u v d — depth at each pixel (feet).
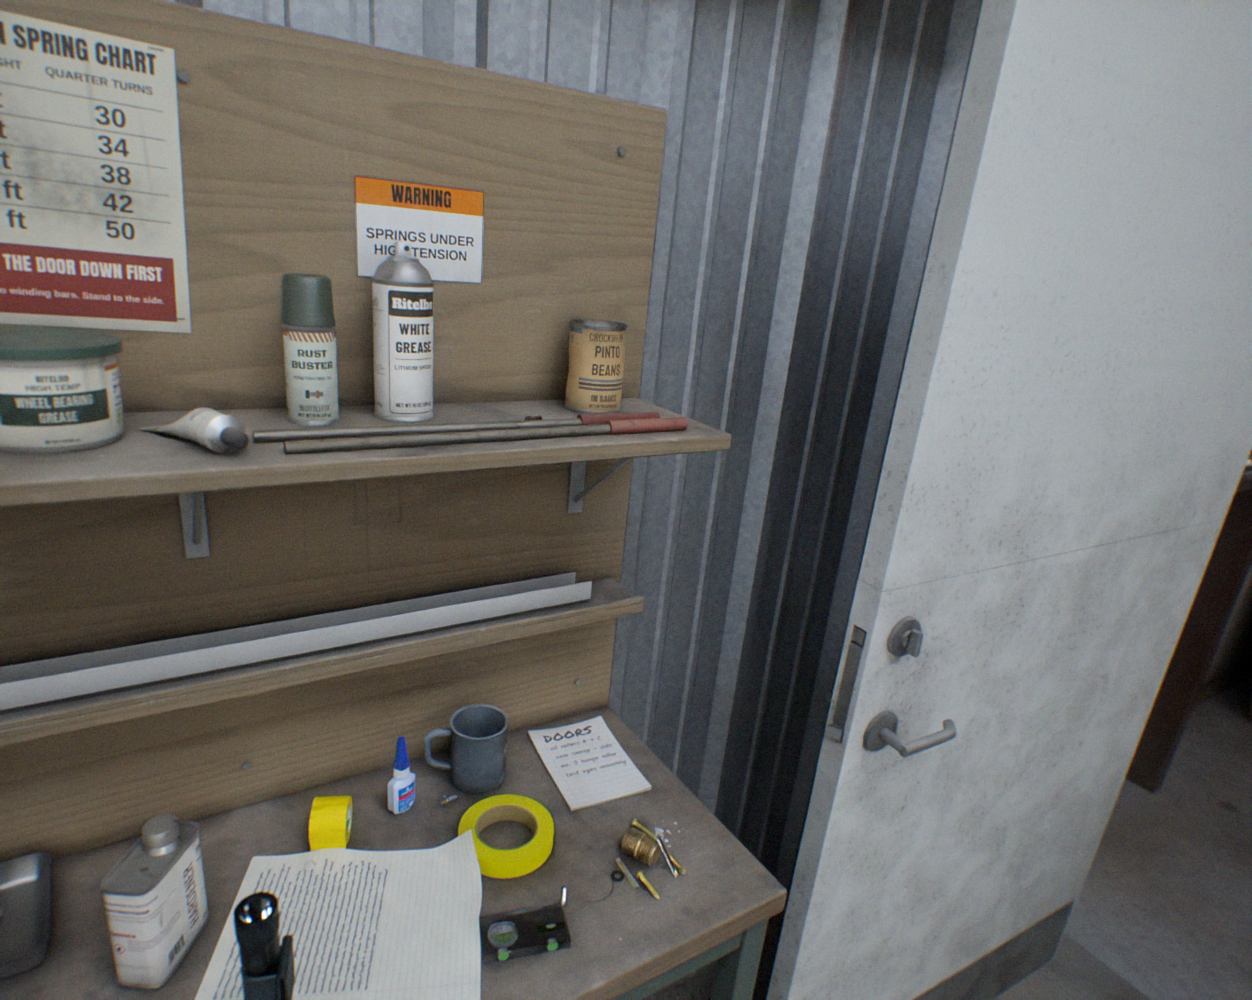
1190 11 3.075
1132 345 3.700
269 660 2.911
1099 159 3.101
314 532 3.045
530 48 3.090
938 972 5.142
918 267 4.632
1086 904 6.974
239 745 3.178
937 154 4.428
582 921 2.888
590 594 3.625
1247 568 7.748
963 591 3.684
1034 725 4.588
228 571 2.920
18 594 2.581
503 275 3.104
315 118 2.577
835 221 4.259
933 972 5.099
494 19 2.986
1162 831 8.018
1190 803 8.504
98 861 2.949
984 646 3.965
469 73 2.784
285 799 3.350
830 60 3.801
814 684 5.659
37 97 2.196
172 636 2.891
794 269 4.140
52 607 2.648
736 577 4.778
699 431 3.080
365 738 3.489
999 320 3.127
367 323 2.886
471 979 2.620
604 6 3.177
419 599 3.323
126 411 2.570
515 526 3.535
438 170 2.838
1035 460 3.613
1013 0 2.610
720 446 3.061
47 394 2.036
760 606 5.028
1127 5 2.879
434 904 2.897
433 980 2.604
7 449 2.061
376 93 2.648
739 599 4.818
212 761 3.139
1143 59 3.029
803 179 3.995
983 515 3.549
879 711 3.671
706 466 4.359
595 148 3.132
